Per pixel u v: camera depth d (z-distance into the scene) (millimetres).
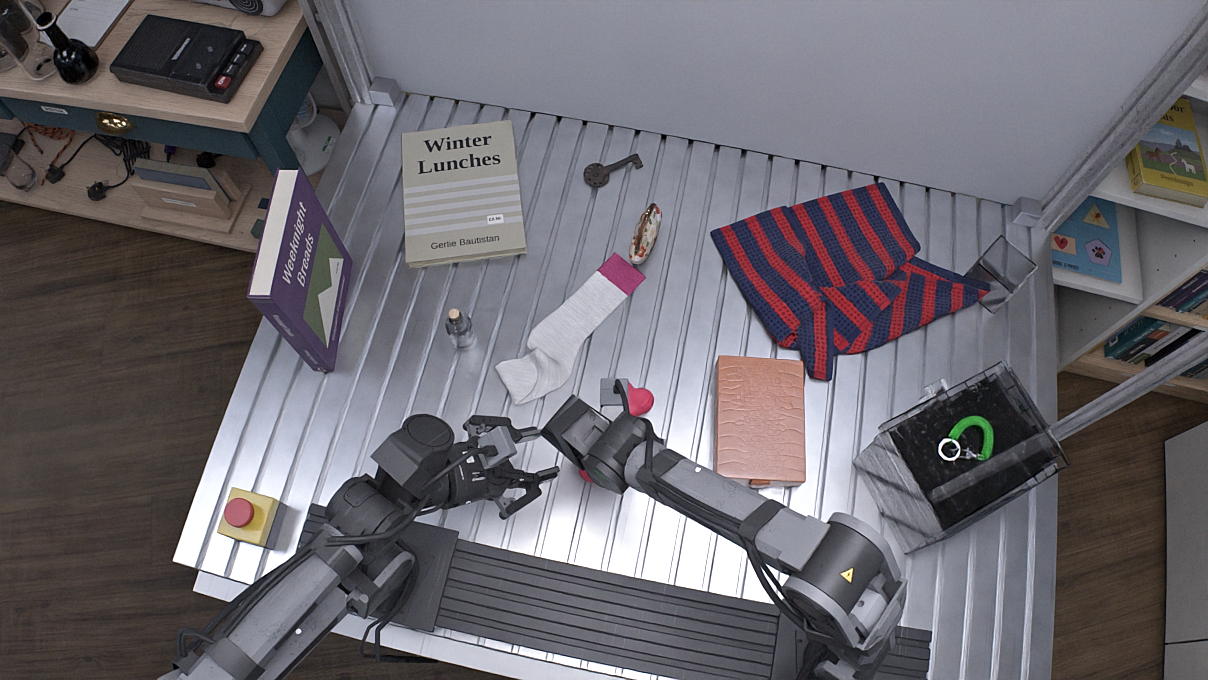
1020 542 1084
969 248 1281
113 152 2028
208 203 1860
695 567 1066
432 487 840
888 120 1202
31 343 1966
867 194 1315
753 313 1223
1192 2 853
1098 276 1569
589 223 1282
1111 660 1694
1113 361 1903
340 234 1266
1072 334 1859
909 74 1103
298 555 740
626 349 1194
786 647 981
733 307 1227
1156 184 1264
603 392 989
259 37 1367
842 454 1135
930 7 984
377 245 1259
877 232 1281
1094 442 1918
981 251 1281
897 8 999
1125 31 927
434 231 1248
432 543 1026
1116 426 1936
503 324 1207
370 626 966
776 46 1115
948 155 1243
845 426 1152
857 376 1184
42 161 2021
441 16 1193
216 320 2006
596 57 1215
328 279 1135
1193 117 1335
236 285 2049
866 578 631
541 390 1163
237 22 1384
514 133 1353
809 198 1312
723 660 980
